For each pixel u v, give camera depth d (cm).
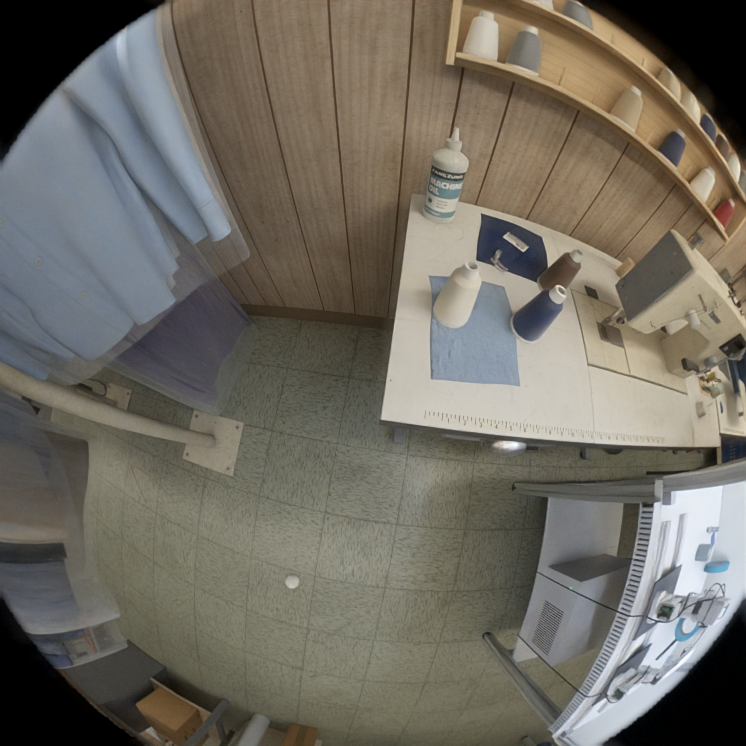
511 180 44.1
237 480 100.4
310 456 105.0
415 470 103.2
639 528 29.5
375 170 49.9
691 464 92.5
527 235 48.0
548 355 37.6
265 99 30.8
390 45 19.4
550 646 42.1
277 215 66.1
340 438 107.7
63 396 31.2
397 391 35.6
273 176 52.5
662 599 15.1
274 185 55.4
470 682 62.6
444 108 31.8
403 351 37.6
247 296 112.2
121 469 97.6
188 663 58.7
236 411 111.0
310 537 93.3
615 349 38.8
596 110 15.6
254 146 43.0
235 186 54.7
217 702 47.3
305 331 124.7
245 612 78.3
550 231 49.6
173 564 83.2
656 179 22.5
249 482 100.4
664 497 26.9
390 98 31.5
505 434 33.5
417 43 18.3
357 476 102.4
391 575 87.9
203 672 57.8
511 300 41.2
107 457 99.1
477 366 36.8
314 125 38.7
